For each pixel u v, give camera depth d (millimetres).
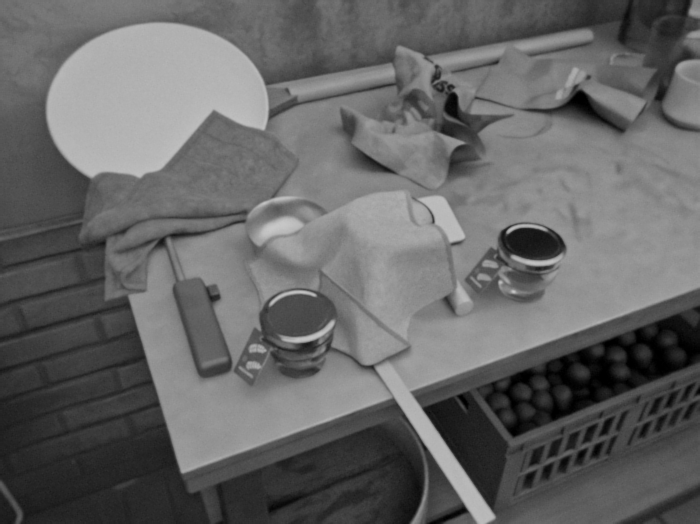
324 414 576
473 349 634
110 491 1446
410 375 609
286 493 1197
